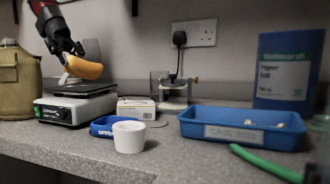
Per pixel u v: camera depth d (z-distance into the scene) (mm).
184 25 841
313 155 381
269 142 401
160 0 875
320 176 209
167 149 429
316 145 418
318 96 688
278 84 568
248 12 744
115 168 384
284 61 552
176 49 880
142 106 604
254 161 350
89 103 587
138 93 983
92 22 1043
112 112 685
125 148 416
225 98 816
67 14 1105
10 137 532
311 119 563
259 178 322
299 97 555
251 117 511
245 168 350
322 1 653
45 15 788
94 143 474
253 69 767
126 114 613
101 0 1000
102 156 412
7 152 534
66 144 475
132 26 951
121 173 380
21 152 507
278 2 701
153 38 916
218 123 431
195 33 828
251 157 356
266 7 718
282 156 383
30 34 1254
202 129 453
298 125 404
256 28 741
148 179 356
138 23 936
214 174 337
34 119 674
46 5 796
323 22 660
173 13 860
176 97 894
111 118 568
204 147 431
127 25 961
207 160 380
